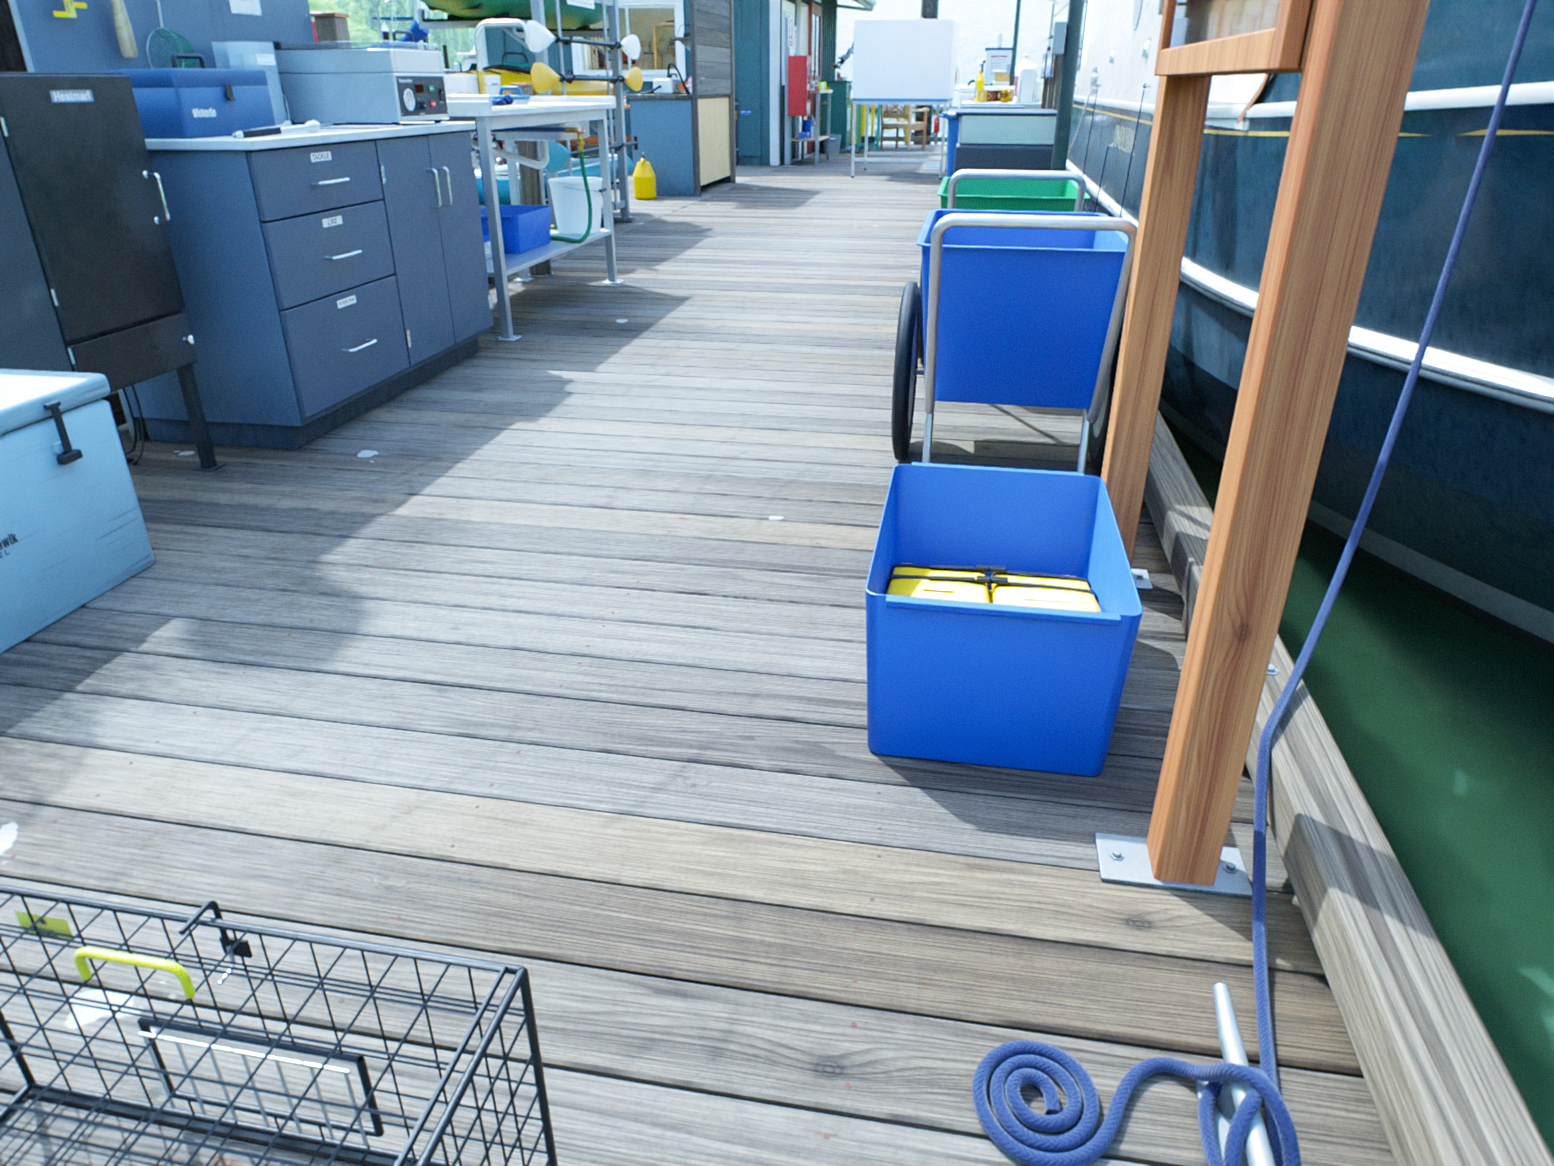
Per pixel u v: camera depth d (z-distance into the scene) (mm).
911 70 11207
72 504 2079
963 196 3380
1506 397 2398
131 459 2951
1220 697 1249
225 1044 1155
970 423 3277
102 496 2152
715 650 1964
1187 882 1378
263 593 2182
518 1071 1126
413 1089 1105
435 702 1800
